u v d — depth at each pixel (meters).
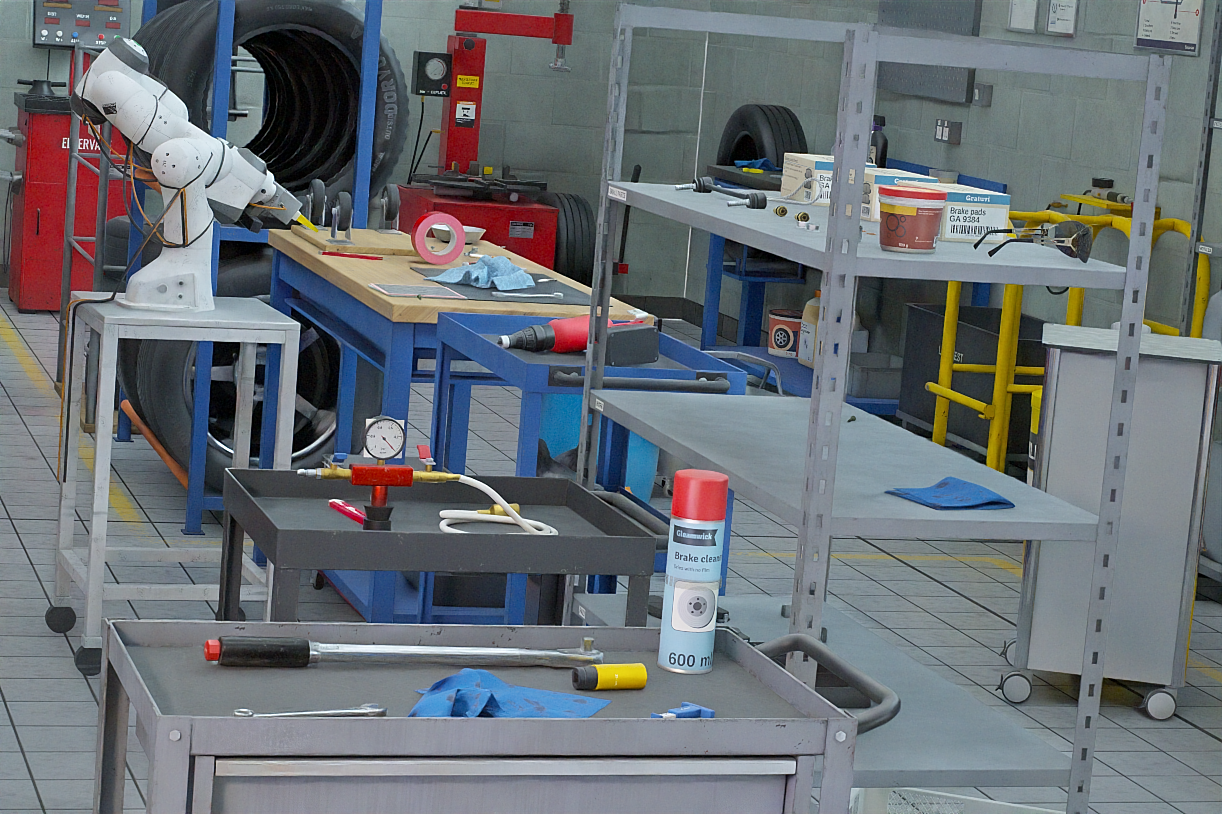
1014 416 9.701
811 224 4.512
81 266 12.396
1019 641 6.924
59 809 5.489
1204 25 9.321
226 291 8.125
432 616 6.481
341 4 8.076
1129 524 6.850
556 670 3.396
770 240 4.384
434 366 6.442
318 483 4.444
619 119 5.200
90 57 13.118
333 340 8.280
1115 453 4.313
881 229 4.290
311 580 7.526
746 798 3.172
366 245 7.310
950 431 10.068
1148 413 6.808
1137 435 6.819
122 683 3.193
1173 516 6.832
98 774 3.330
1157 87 4.265
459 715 3.127
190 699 3.129
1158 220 9.254
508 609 5.618
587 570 4.120
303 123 8.949
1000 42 4.783
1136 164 9.731
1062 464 6.856
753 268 12.339
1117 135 9.870
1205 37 9.312
